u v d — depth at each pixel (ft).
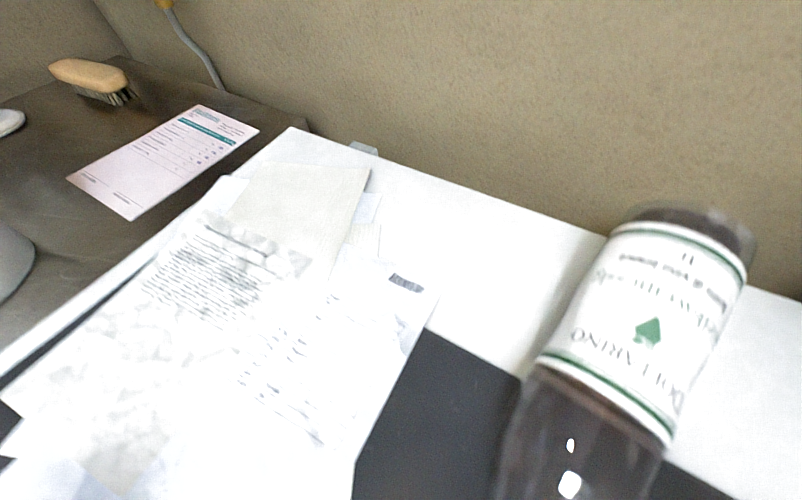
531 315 1.000
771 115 0.955
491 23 1.122
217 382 0.896
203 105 1.869
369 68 1.494
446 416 0.836
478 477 0.761
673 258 0.689
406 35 1.298
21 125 1.784
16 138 1.717
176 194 1.450
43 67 2.113
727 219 1.208
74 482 0.783
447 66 1.306
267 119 1.768
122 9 2.099
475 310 1.015
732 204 1.165
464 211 1.253
